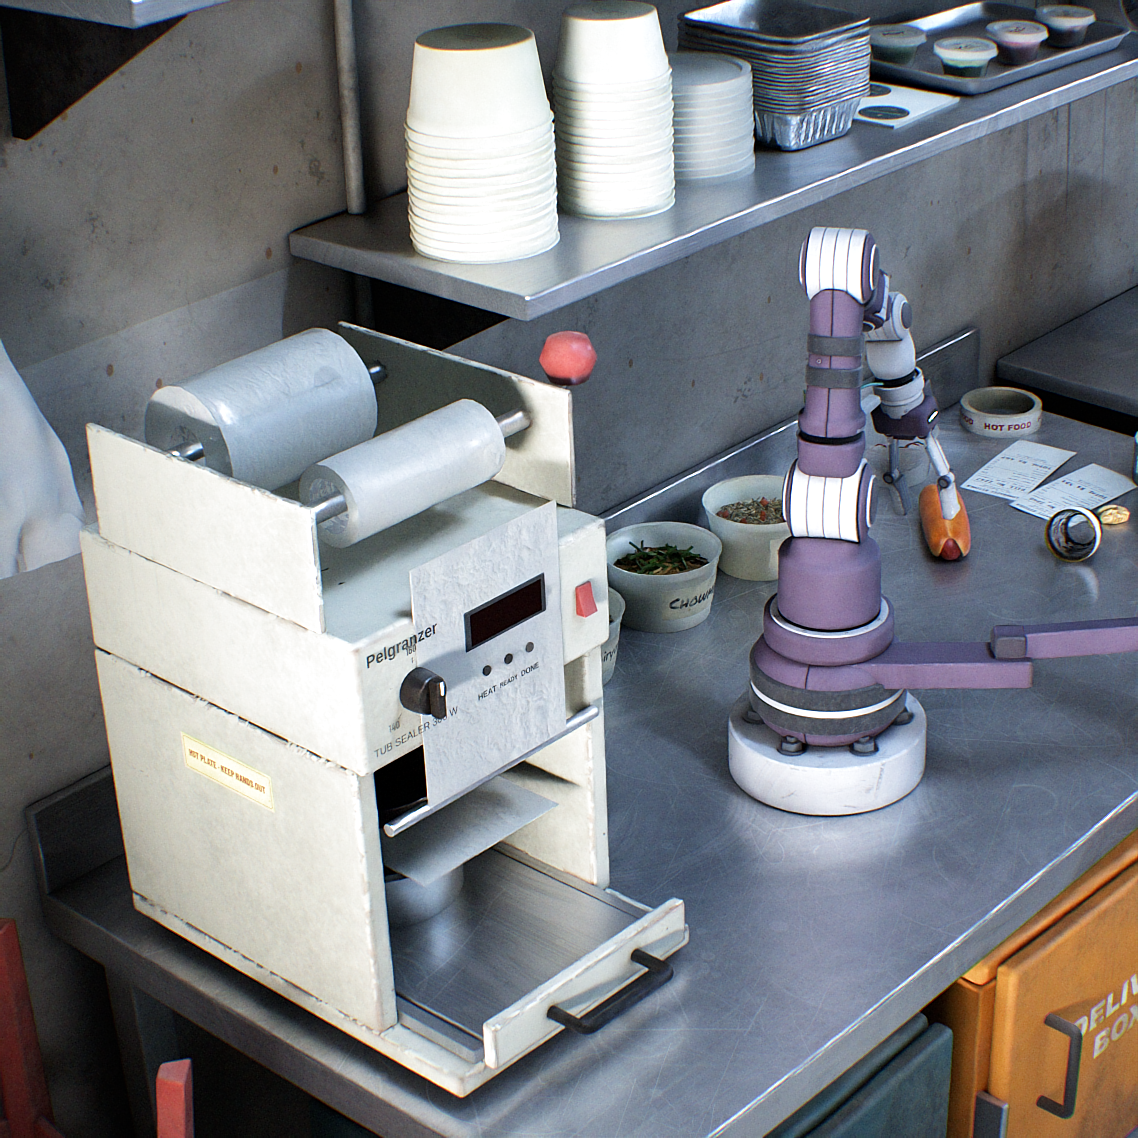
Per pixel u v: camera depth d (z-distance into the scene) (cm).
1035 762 206.5
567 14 190.4
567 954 177.0
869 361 210.7
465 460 166.0
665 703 218.6
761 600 235.8
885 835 197.4
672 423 241.1
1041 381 281.0
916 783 203.7
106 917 190.9
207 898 180.8
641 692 220.5
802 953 183.2
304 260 197.7
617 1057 172.7
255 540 159.1
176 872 182.6
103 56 160.6
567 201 196.2
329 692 159.5
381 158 200.8
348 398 174.5
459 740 166.5
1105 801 200.3
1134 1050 237.5
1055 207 286.1
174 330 189.3
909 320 208.2
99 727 195.2
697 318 239.3
